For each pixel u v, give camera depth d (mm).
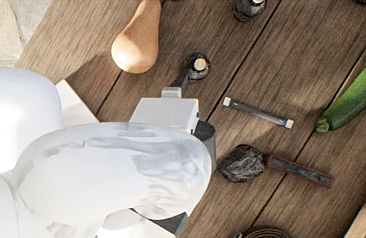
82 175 393
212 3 796
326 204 822
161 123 537
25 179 404
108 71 838
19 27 1685
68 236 418
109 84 842
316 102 798
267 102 810
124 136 425
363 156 800
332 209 822
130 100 841
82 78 846
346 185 812
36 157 400
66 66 847
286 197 830
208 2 796
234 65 807
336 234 828
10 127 580
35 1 1662
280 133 815
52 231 414
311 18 776
